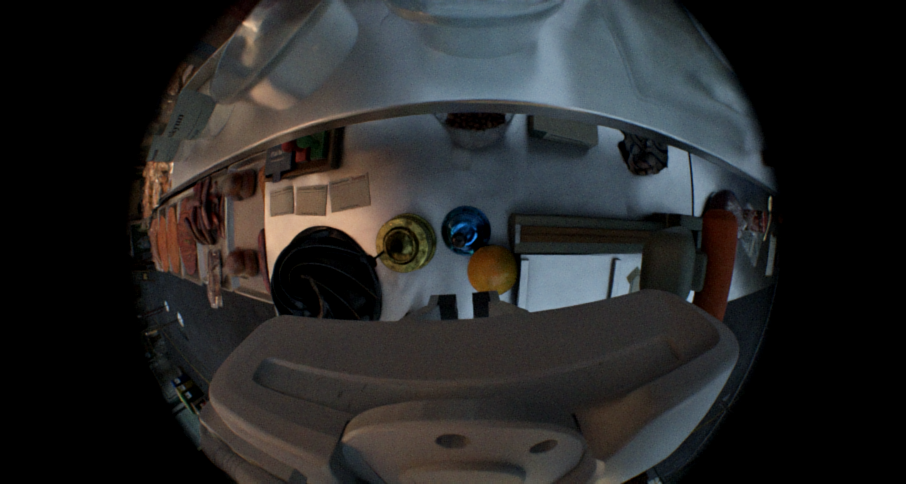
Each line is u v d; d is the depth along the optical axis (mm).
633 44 101
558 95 118
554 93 118
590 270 343
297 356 68
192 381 2394
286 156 402
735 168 100
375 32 122
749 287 416
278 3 94
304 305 409
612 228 332
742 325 1050
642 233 324
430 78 125
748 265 411
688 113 102
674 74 98
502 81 121
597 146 371
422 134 402
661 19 85
